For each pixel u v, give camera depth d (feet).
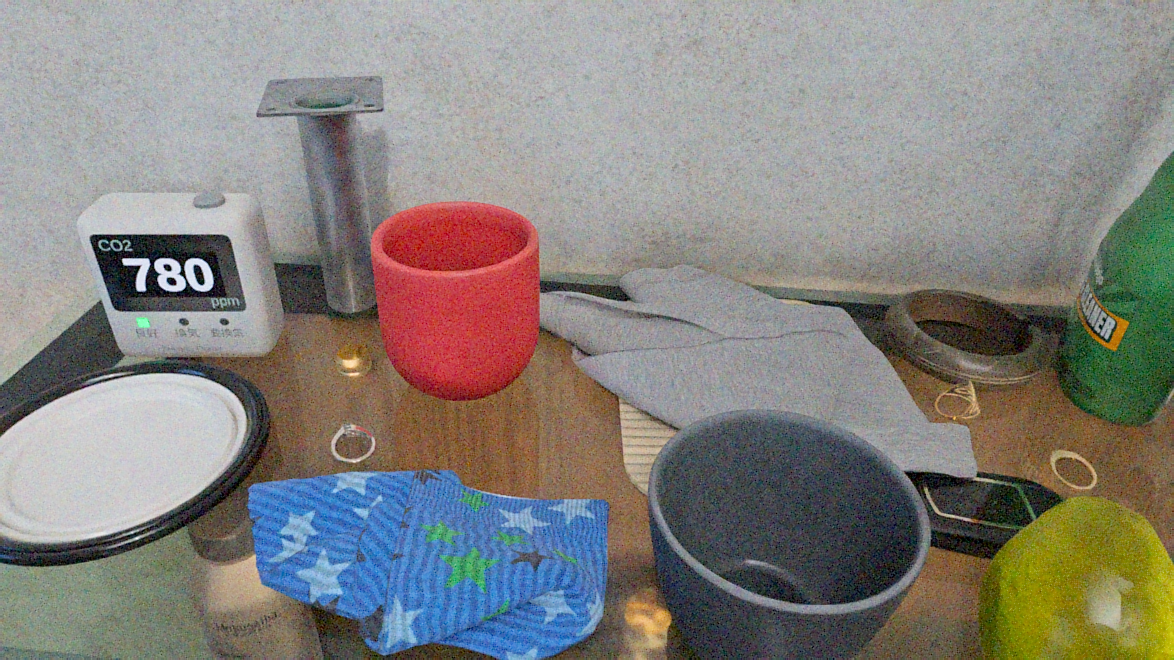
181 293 1.290
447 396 1.245
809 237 1.642
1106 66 1.413
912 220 1.603
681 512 0.944
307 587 0.926
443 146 1.595
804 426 0.945
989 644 0.837
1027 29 1.390
